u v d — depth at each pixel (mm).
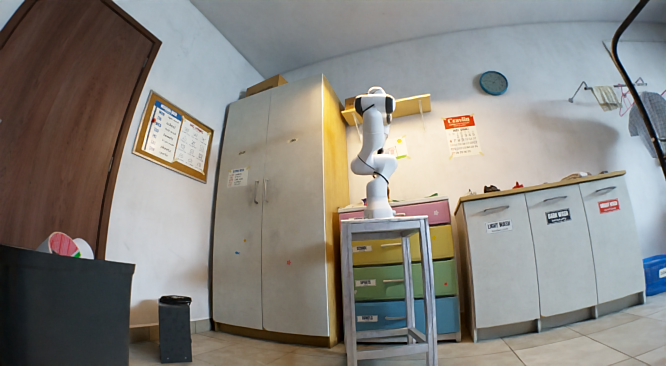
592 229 1130
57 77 862
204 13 2012
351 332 995
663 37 1472
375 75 2540
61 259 277
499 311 1210
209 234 1943
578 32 1907
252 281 1688
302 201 1735
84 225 1003
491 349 1057
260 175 1917
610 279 1006
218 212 1961
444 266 1428
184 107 1826
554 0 1780
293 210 1738
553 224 1232
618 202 1096
